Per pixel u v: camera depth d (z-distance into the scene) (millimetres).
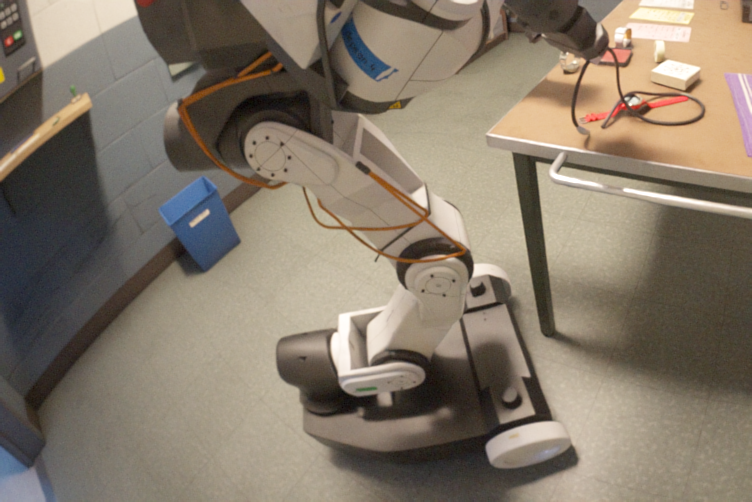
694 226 1519
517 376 859
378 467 750
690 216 1570
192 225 1236
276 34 218
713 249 1404
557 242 1508
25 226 533
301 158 489
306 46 225
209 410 763
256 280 1306
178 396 760
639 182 1787
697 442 800
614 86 932
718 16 1401
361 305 1251
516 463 761
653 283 1302
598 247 1472
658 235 1498
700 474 717
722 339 1073
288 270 1372
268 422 798
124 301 1004
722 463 731
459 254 660
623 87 924
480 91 2716
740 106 807
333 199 541
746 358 999
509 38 3662
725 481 684
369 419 749
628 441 833
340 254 1467
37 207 614
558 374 1034
